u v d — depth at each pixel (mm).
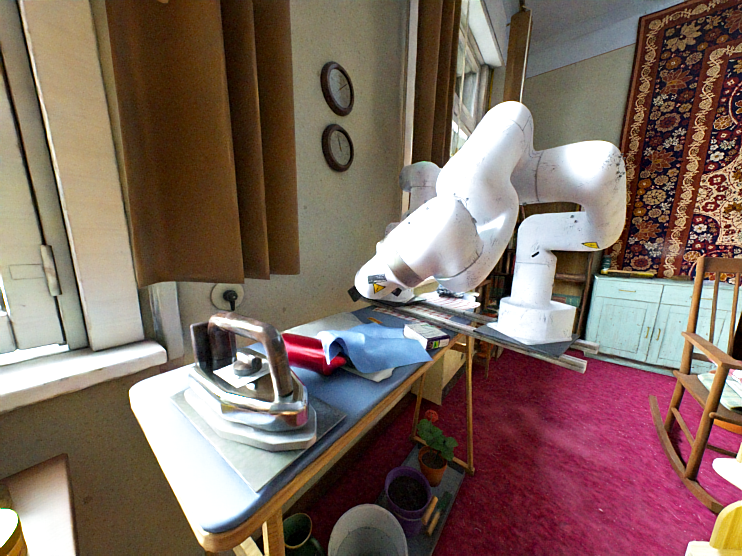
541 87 2660
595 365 2275
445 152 1029
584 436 1438
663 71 2153
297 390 304
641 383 2000
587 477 1189
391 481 1013
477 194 305
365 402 377
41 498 320
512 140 325
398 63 1132
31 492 327
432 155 1007
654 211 2278
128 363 453
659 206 2255
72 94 419
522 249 564
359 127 984
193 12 344
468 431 1163
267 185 493
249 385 312
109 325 487
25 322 437
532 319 547
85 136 435
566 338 562
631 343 2205
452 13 903
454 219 262
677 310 2014
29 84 412
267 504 244
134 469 557
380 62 1034
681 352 2036
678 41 2088
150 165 391
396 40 1099
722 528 808
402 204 1285
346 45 881
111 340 491
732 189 2017
